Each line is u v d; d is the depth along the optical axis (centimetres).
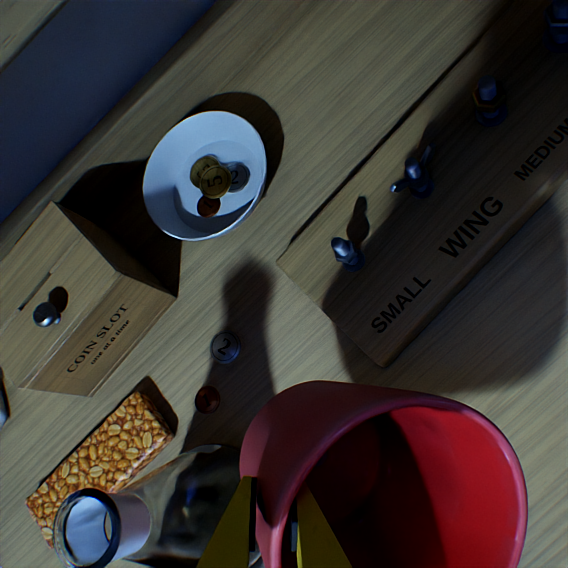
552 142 38.1
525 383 37.7
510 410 37.6
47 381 43.1
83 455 45.6
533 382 37.5
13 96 42.4
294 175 46.6
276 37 50.1
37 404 49.9
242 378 44.2
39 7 10.7
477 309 39.7
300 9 49.9
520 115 39.1
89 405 48.1
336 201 42.2
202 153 49.5
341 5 48.6
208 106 50.8
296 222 45.6
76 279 41.7
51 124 45.8
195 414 44.8
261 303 45.1
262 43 50.4
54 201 48.7
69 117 46.3
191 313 46.9
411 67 45.3
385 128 44.8
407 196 40.5
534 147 38.4
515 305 38.9
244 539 20.4
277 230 46.0
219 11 46.2
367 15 47.6
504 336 38.7
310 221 45.2
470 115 40.3
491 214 38.3
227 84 50.7
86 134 48.0
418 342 40.5
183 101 49.5
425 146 40.9
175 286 47.9
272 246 45.8
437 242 39.1
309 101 47.6
